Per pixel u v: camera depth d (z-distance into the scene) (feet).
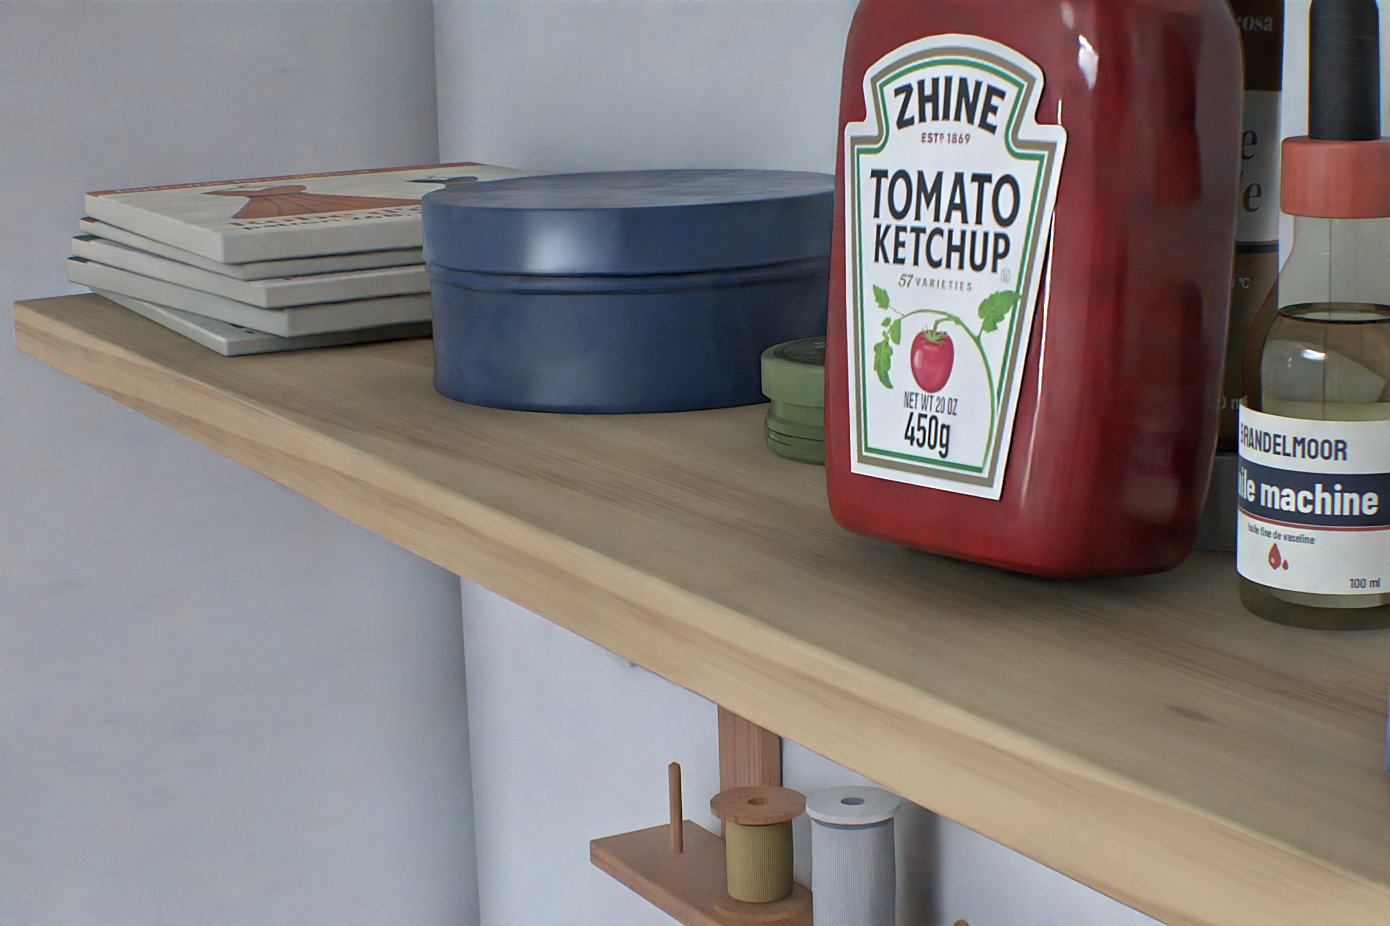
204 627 3.584
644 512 1.759
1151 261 1.406
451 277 2.206
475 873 3.873
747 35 2.801
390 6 3.562
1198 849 1.108
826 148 2.683
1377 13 1.352
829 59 2.653
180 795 3.608
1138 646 1.378
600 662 3.365
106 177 3.400
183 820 3.617
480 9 3.446
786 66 2.735
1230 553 1.583
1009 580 1.535
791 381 1.899
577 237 2.115
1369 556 1.366
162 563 3.536
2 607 3.429
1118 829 1.161
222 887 3.665
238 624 3.610
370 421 2.153
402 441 2.055
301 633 3.661
